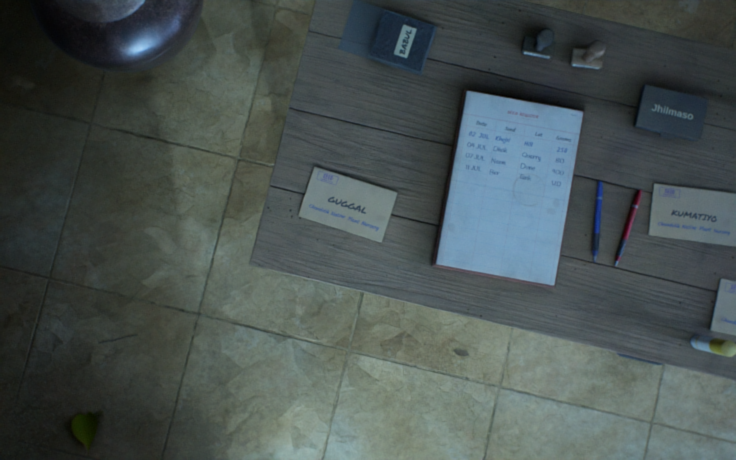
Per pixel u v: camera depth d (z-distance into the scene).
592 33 1.119
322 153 1.106
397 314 1.846
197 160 1.872
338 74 1.114
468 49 1.117
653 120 1.091
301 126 1.109
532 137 1.088
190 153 1.873
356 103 1.111
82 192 1.866
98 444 1.824
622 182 1.104
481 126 1.089
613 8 1.899
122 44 1.609
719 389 1.834
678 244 1.097
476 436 1.826
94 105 1.883
